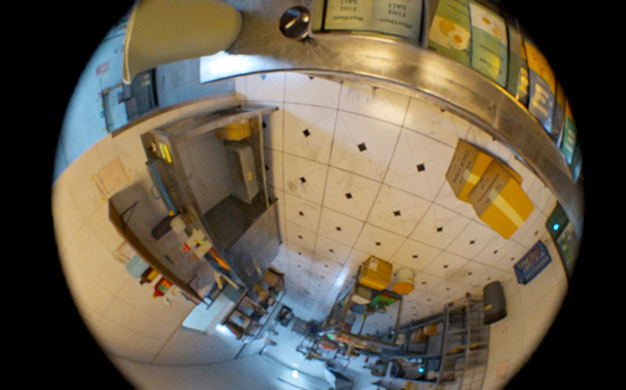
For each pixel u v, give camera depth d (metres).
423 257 1.341
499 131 0.089
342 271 2.085
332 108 0.978
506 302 0.708
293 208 1.733
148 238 0.761
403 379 1.284
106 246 0.347
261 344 4.941
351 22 0.079
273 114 1.181
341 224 1.559
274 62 0.158
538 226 0.450
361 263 1.798
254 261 1.504
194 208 0.701
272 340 5.607
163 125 0.690
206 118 1.028
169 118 0.713
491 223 0.440
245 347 3.230
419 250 1.317
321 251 1.994
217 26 0.095
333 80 0.708
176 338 0.925
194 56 0.120
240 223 1.337
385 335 2.886
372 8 0.065
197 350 1.278
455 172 0.722
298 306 4.941
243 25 0.128
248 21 0.122
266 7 0.104
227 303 2.246
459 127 0.669
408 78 0.117
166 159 0.563
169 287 0.777
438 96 0.113
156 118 0.612
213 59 0.178
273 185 1.664
